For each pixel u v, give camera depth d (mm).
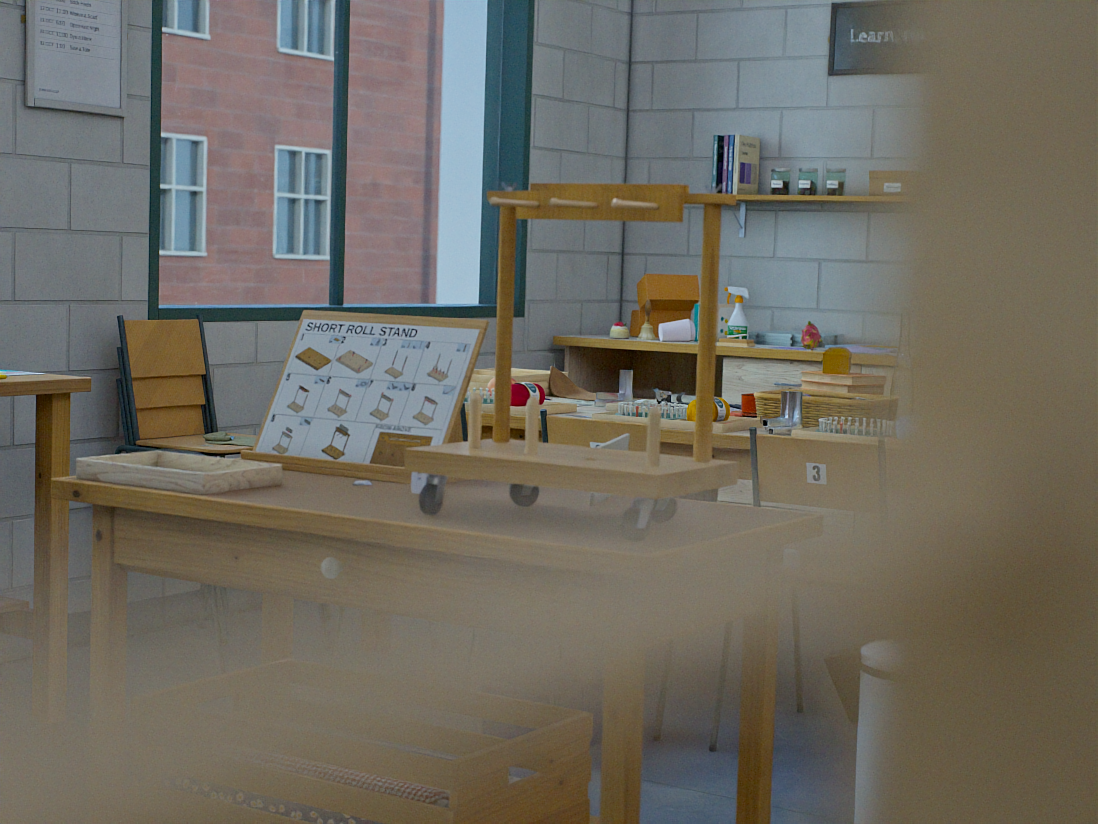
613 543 93
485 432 5341
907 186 155
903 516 119
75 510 5485
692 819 4019
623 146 7994
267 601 75
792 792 4252
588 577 88
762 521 105
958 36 152
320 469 3459
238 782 65
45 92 5256
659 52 7906
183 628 68
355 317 3613
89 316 5471
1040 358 150
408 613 76
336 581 3010
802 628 105
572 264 7715
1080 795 150
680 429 4958
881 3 155
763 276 7702
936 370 155
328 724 69
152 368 5509
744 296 7285
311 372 3604
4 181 5170
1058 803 151
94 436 5522
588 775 3274
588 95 7724
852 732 160
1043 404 150
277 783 67
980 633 154
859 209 7464
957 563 125
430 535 2835
